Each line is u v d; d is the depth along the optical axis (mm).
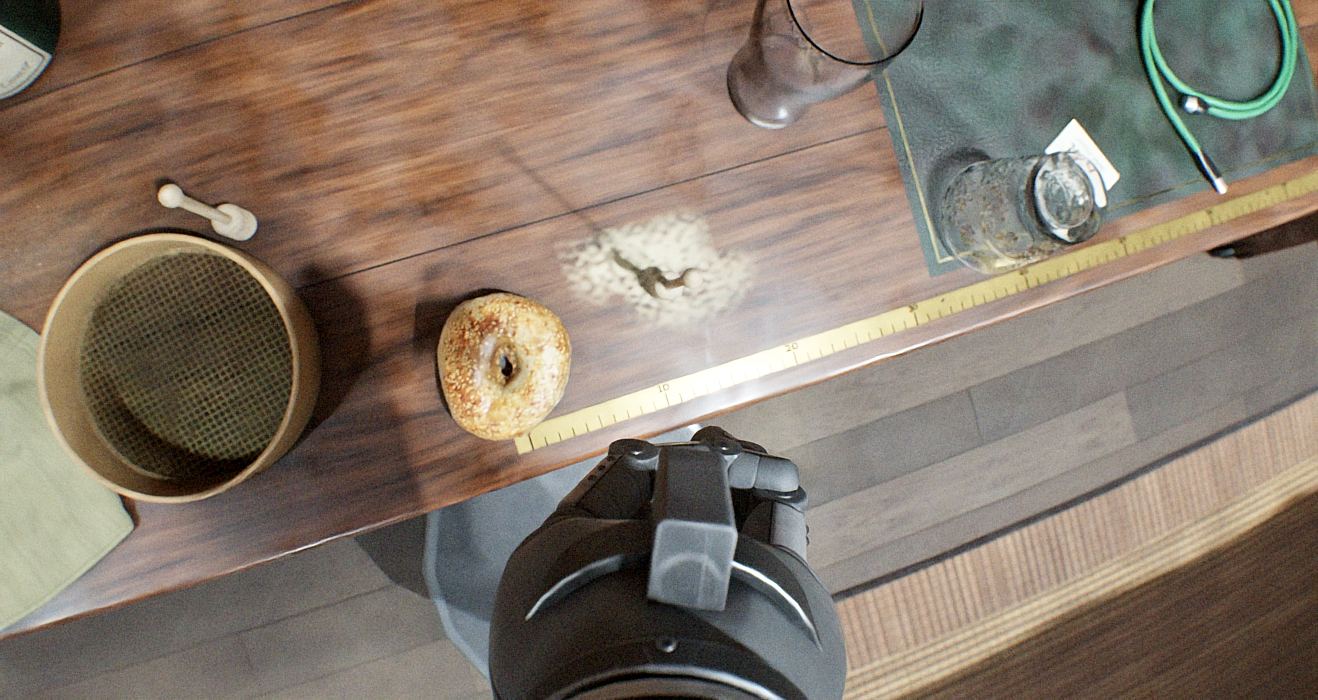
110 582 471
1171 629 1646
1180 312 1647
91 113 467
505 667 143
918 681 1535
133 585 474
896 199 563
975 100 574
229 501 485
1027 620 1578
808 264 551
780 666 135
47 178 463
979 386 1559
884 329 561
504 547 1158
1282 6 628
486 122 512
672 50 534
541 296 519
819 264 553
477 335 479
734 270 542
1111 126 595
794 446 1491
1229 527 1672
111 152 470
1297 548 1714
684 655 119
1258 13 625
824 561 1503
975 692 1558
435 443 508
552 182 520
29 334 458
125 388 473
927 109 567
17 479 458
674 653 120
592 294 525
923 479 1539
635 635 129
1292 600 1714
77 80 465
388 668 1362
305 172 492
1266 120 625
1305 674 1729
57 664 1257
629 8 528
